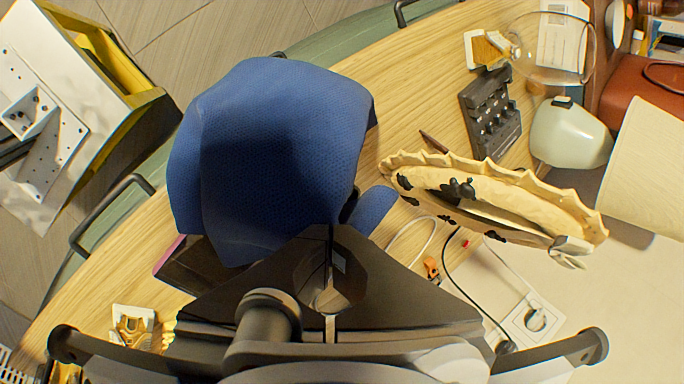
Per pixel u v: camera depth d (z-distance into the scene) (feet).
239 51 2.612
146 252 0.644
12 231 1.934
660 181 0.640
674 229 0.634
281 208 0.486
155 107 2.448
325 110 0.557
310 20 2.784
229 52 2.568
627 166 0.755
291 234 0.477
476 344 0.191
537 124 1.221
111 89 1.128
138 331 0.644
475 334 0.199
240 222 0.501
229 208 0.501
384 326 0.209
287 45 2.819
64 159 1.095
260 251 0.780
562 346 0.190
